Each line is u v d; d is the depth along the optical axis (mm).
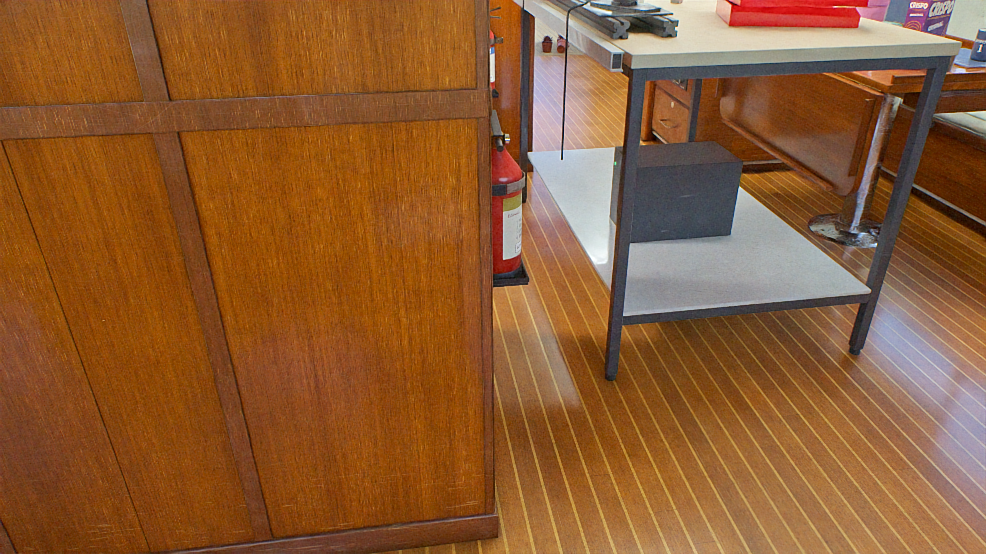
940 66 1669
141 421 1228
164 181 1031
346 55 984
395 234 1127
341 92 1007
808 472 1658
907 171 1797
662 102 3644
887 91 2031
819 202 3113
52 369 1153
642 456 1708
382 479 1376
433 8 971
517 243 1598
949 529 1507
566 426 1805
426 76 1014
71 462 1248
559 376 1993
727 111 2967
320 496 1374
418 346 1238
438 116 1039
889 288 2430
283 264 1123
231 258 1105
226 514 1360
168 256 1088
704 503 1575
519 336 2176
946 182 2935
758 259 2135
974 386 1944
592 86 5027
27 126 961
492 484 1421
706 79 3162
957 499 1582
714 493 1601
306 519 1398
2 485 1250
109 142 993
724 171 2168
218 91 982
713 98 3211
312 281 1146
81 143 988
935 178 2994
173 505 1330
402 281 1170
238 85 982
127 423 1226
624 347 2120
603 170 2834
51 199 1020
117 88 960
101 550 1358
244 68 972
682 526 1518
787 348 2111
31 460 1233
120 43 934
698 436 1770
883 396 1907
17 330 1111
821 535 1495
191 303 1133
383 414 1299
